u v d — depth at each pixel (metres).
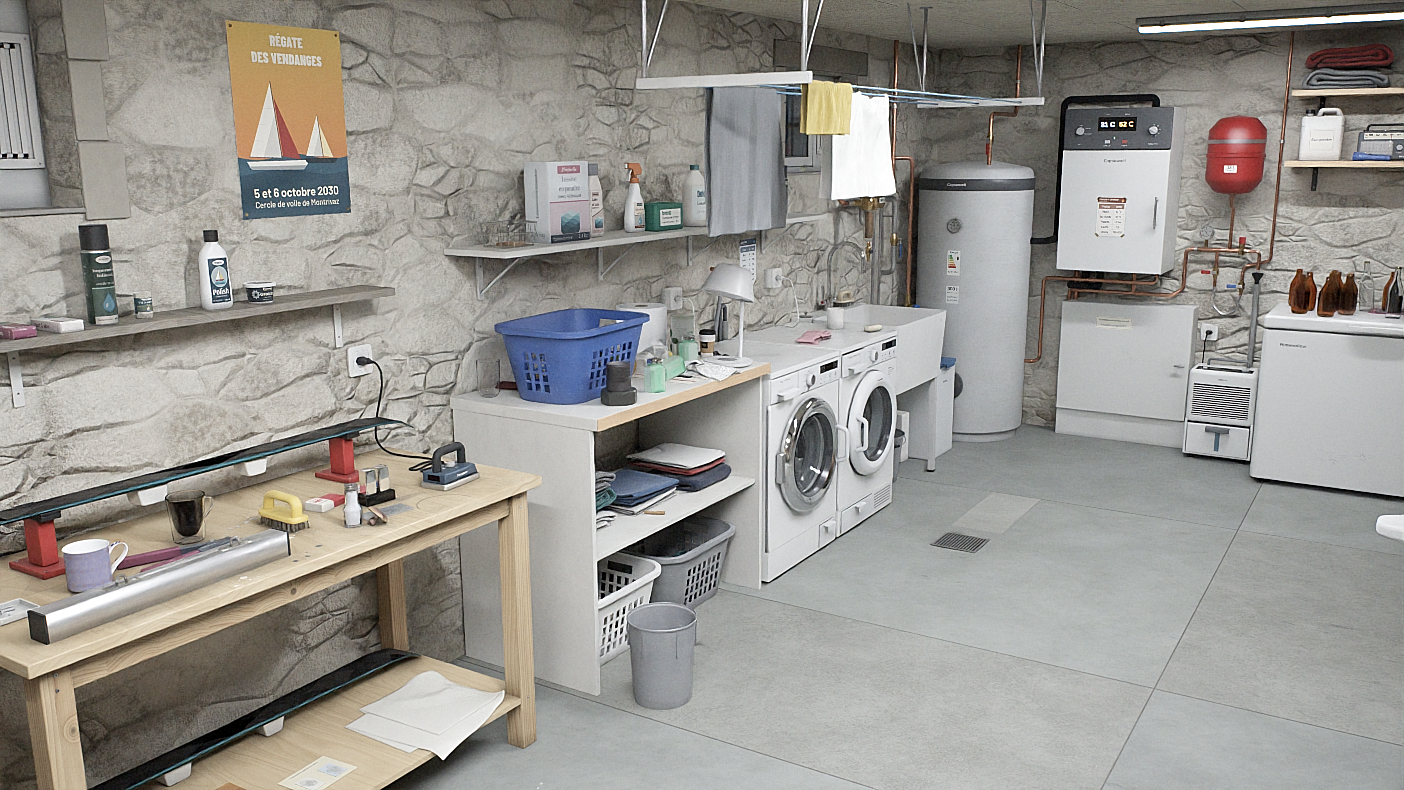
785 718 3.462
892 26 5.619
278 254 3.108
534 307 4.029
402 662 3.490
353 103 3.267
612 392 3.570
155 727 2.947
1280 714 3.469
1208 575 4.588
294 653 3.299
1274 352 5.670
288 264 3.139
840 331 5.302
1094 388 6.676
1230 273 6.328
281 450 2.943
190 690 3.022
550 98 3.982
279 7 3.029
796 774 3.154
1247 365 6.202
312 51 3.127
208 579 2.392
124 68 2.692
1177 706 3.522
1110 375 6.613
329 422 3.317
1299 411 5.658
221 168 2.935
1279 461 5.748
